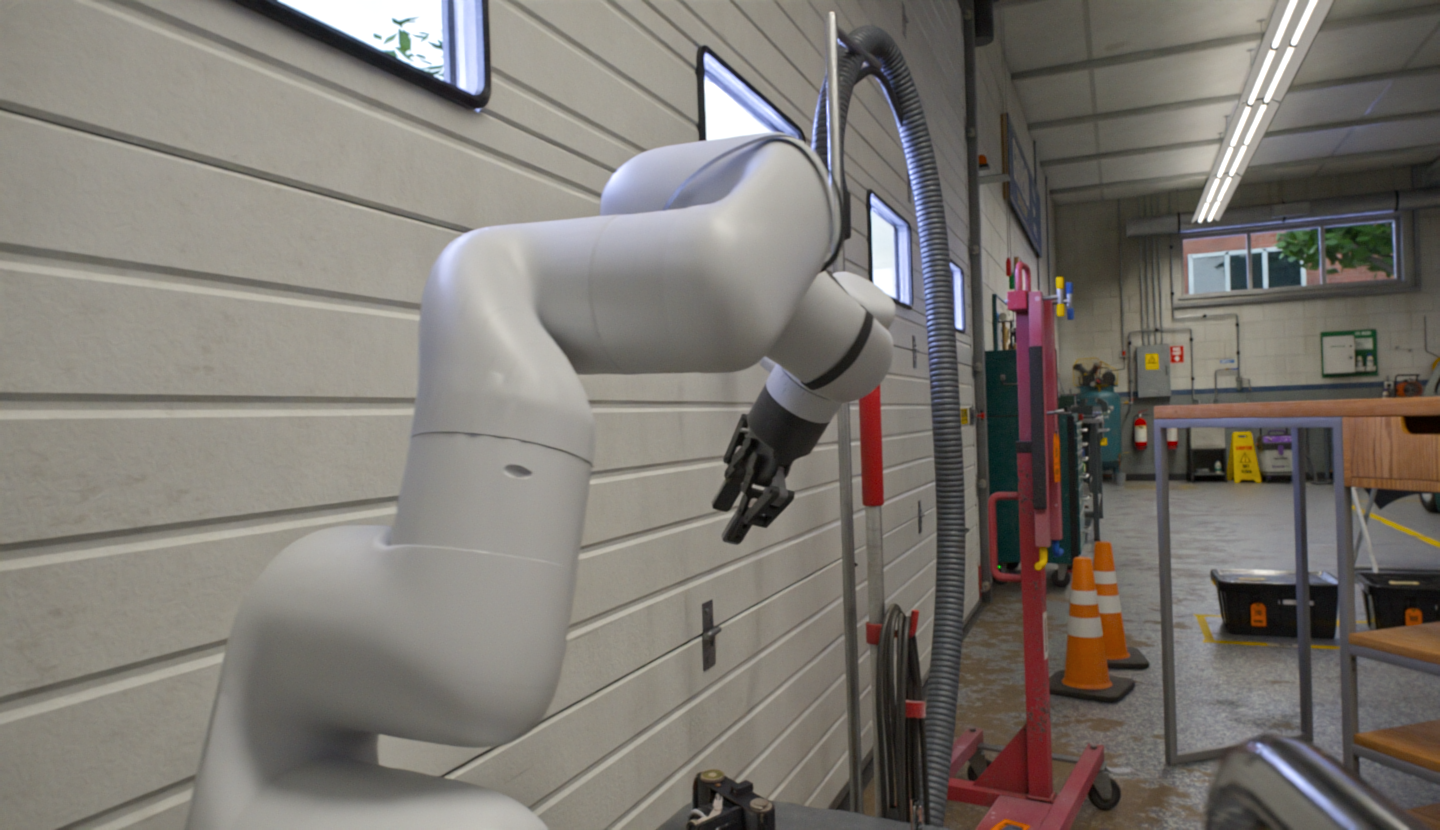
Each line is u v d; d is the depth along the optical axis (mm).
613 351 480
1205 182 11315
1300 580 2747
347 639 396
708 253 445
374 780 406
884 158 3099
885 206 3063
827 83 1497
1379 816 180
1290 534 6996
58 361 664
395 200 982
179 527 749
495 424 407
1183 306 12175
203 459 767
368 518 932
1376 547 6249
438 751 1015
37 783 641
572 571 426
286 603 419
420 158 1019
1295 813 198
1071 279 12730
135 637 709
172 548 739
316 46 891
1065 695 3253
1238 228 11972
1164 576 2606
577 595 1282
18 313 641
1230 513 8441
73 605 668
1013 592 5136
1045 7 6463
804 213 521
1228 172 9320
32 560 646
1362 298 11473
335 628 400
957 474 1733
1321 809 191
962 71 4792
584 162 1336
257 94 827
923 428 3573
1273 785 211
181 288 756
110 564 694
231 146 801
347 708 406
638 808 1427
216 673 771
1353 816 183
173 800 735
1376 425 1996
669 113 1600
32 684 641
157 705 723
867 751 2664
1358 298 11489
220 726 419
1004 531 5288
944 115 4267
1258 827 238
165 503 735
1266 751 221
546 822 1197
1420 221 11242
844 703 2465
